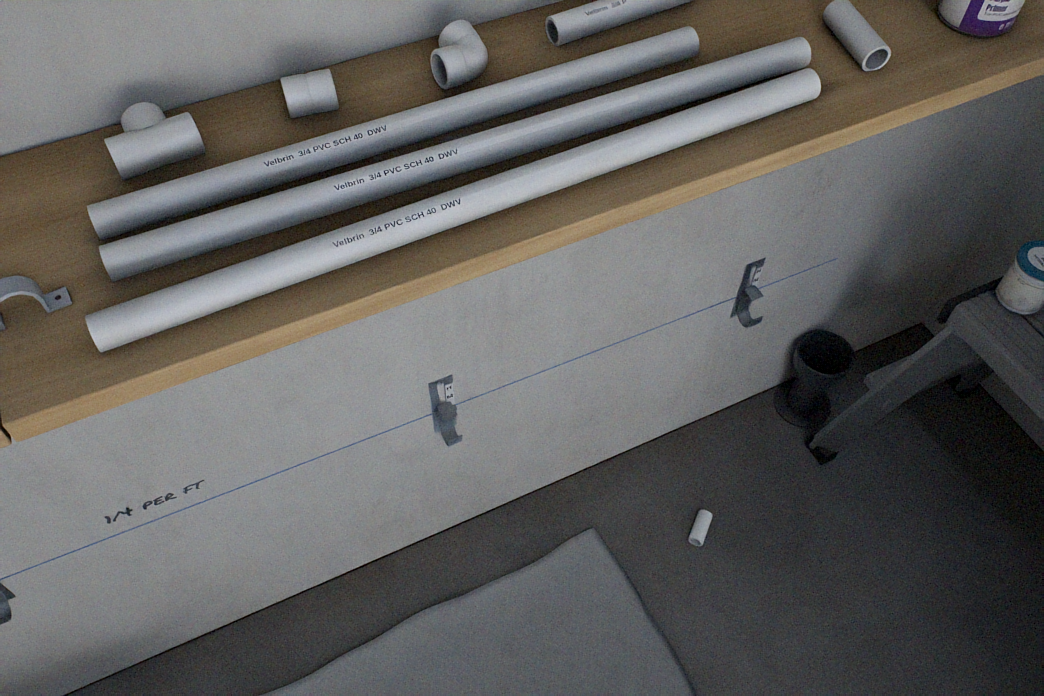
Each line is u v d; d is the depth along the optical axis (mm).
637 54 781
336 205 684
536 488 1670
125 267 643
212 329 629
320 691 1447
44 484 1056
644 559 1594
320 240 646
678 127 724
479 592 1546
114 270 640
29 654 1316
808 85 759
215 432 1126
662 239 1249
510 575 1564
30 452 1006
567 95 777
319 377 1137
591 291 1267
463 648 1491
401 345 1164
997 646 1507
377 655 1481
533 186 690
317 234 683
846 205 1406
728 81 770
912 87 791
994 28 823
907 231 1566
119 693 1454
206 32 735
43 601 1232
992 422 1766
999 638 1515
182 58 743
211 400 1077
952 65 810
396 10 798
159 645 1471
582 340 1354
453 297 1138
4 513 1062
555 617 1524
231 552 1356
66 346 620
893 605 1548
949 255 1720
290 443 1215
